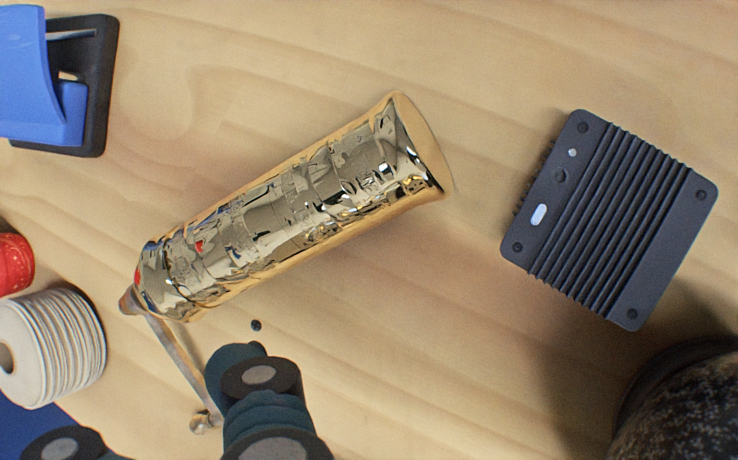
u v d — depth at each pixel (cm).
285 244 24.2
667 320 22.9
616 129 19.1
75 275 36.7
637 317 19.3
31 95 29.7
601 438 24.4
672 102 22.1
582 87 23.6
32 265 38.2
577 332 24.5
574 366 24.7
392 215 23.7
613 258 19.5
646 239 19.0
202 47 30.9
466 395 26.8
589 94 23.5
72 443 8.1
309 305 29.6
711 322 22.1
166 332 30.5
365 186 22.3
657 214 18.3
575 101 23.8
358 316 28.6
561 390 25.0
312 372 29.9
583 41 23.3
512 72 24.7
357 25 27.3
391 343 28.0
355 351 28.8
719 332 22.0
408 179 21.7
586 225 19.6
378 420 28.7
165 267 26.3
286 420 10.5
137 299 29.7
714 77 21.2
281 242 24.2
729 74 20.9
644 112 22.6
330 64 28.0
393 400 28.3
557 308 24.8
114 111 33.9
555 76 24.0
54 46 33.9
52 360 30.5
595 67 23.3
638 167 18.8
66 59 33.4
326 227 23.5
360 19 27.2
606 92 23.2
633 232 19.1
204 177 31.5
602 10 22.8
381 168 21.8
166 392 34.2
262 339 30.9
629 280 18.9
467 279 26.3
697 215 18.2
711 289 22.0
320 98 28.4
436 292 26.9
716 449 12.8
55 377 30.9
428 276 27.0
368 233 28.0
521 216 20.7
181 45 31.5
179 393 33.8
